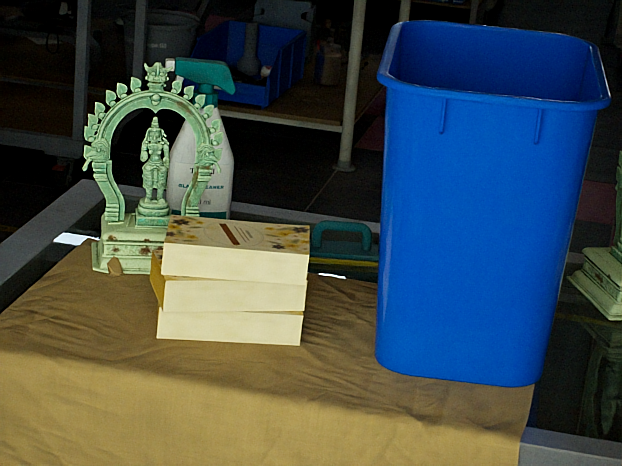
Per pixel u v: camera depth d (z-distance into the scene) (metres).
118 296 2.165
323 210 5.598
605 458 1.840
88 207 2.494
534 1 9.492
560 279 1.964
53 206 2.485
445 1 8.250
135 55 5.965
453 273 1.941
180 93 6.186
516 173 1.886
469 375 1.989
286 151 6.223
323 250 2.354
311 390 1.939
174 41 6.095
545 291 1.949
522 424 1.899
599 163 6.425
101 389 1.943
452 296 1.953
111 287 2.193
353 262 2.347
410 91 1.857
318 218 2.536
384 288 1.982
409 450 1.881
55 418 1.966
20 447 1.992
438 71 2.220
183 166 2.382
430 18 8.788
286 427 1.904
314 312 2.170
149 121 6.453
